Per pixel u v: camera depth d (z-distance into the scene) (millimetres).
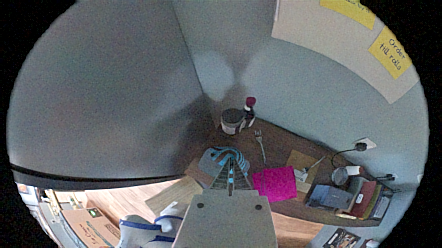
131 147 343
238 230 63
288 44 174
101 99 185
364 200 204
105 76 164
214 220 75
